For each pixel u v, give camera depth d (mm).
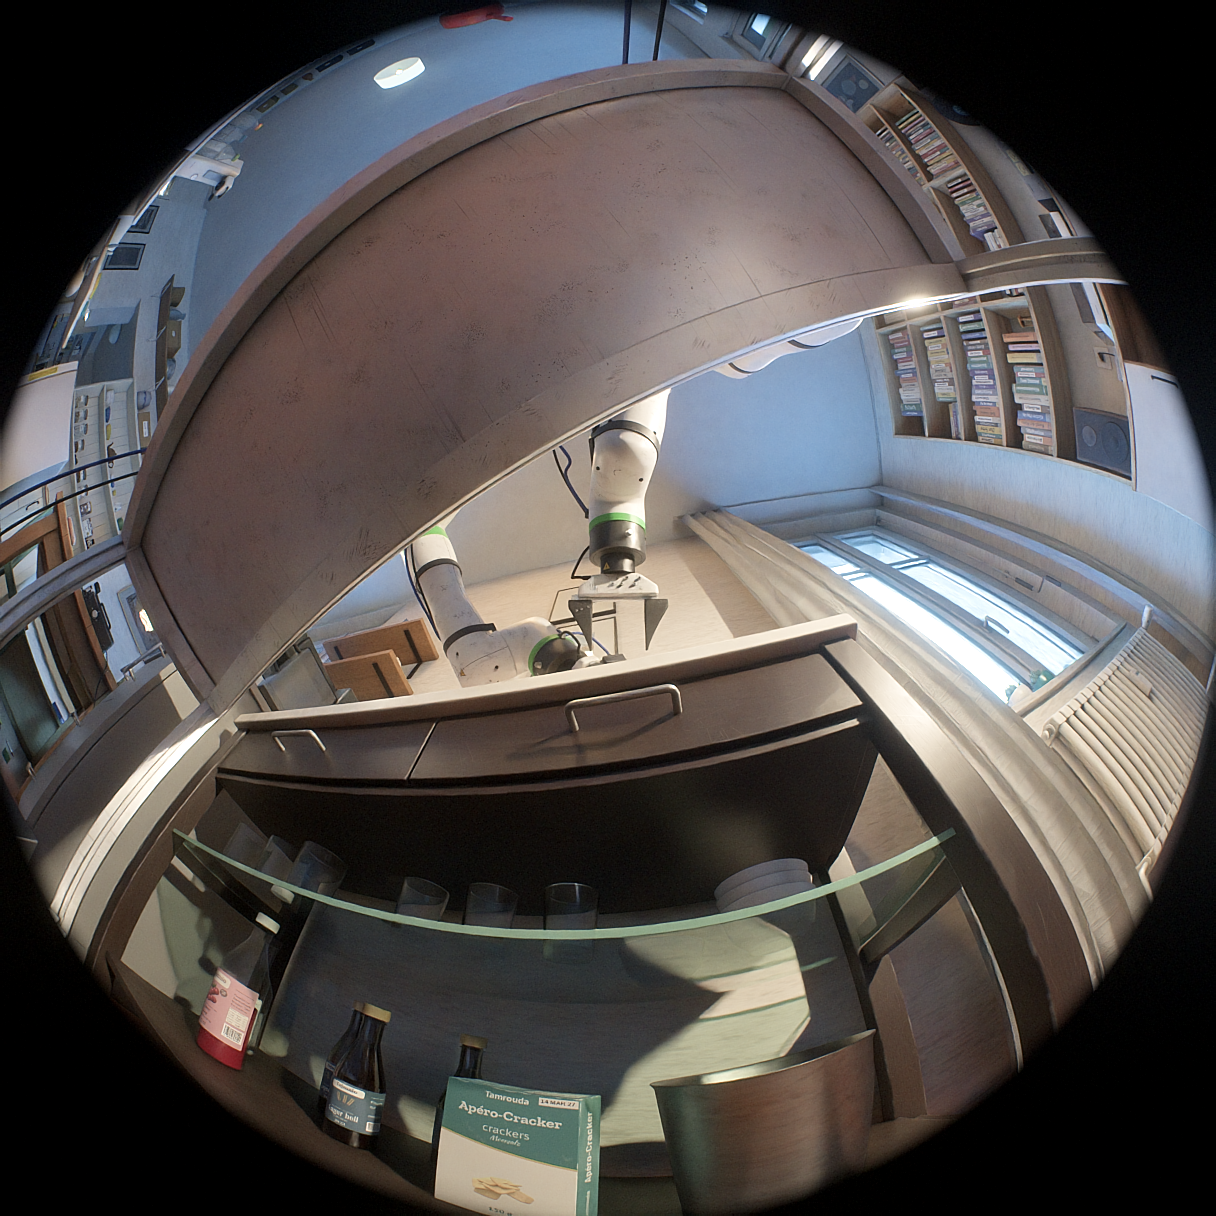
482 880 429
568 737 388
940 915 296
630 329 253
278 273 179
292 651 906
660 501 2429
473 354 261
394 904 558
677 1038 289
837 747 316
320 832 420
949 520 1642
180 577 344
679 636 1338
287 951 367
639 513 668
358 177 134
